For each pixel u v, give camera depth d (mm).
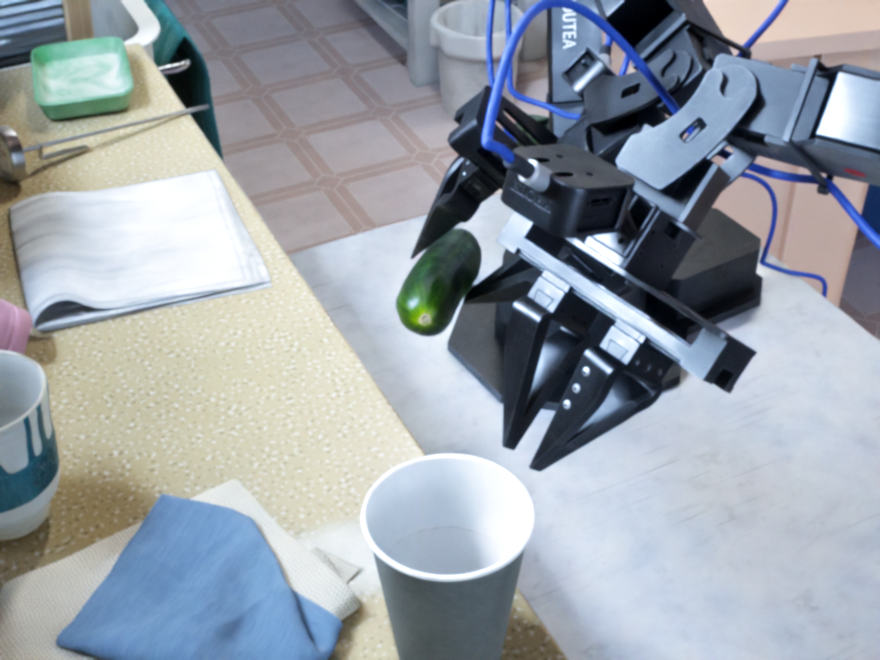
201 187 1152
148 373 967
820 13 1886
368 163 2893
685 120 673
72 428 922
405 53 3297
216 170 1184
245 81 3194
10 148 1141
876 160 614
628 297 1135
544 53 3262
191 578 807
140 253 1078
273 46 3336
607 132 793
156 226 1108
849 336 1213
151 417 929
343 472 884
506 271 888
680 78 746
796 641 945
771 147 670
